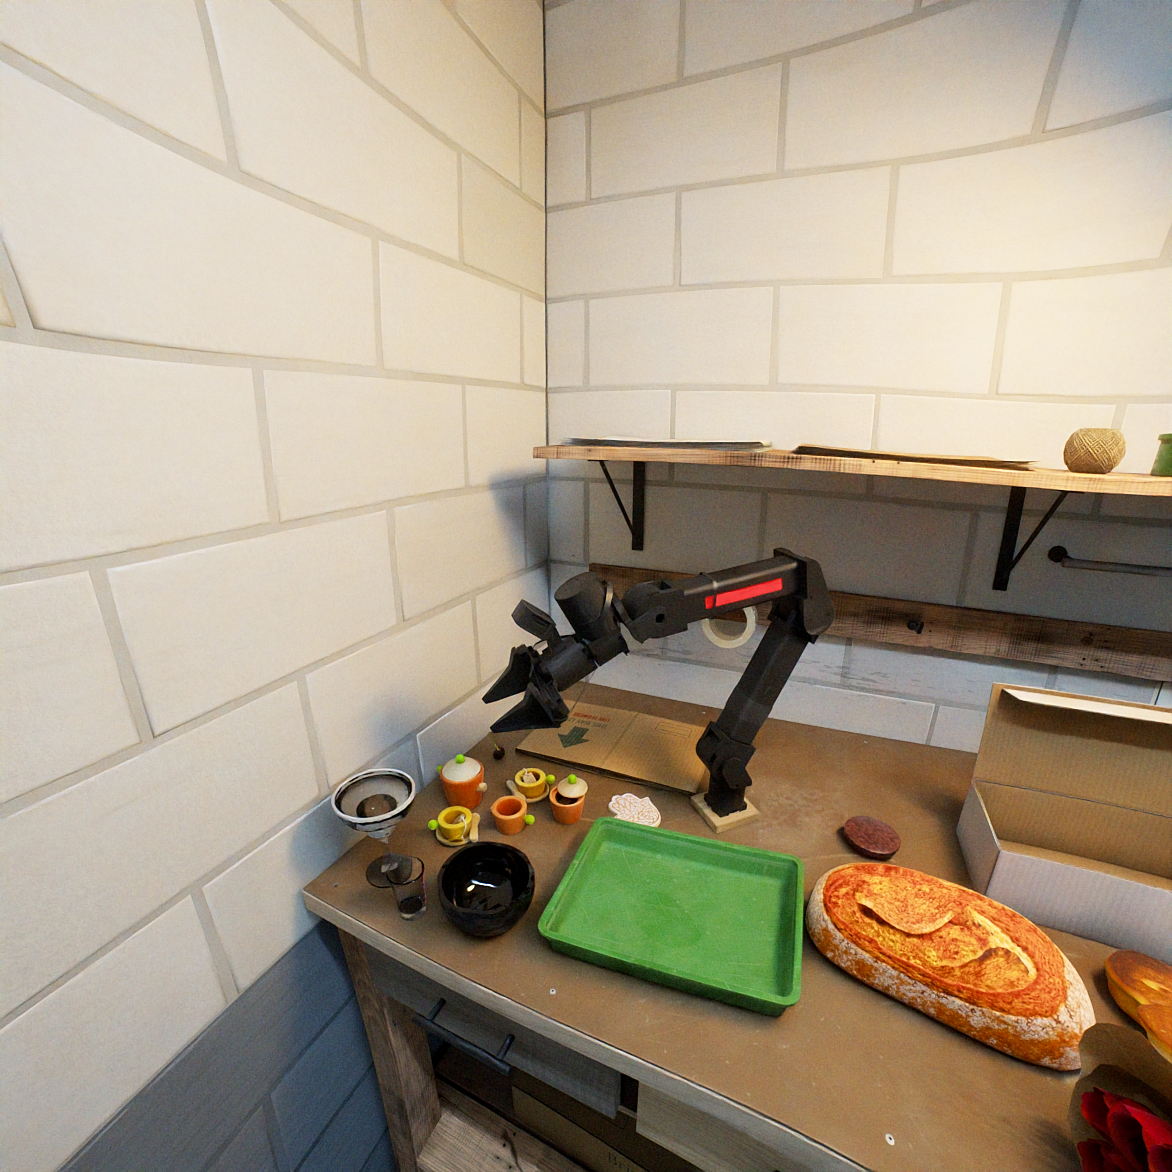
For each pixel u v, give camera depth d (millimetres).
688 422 1082
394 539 822
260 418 585
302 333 615
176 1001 553
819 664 1101
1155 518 795
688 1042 506
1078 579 861
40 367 399
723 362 1022
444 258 825
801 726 1131
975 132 761
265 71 524
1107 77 696
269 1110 685
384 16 645
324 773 734
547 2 956
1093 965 574
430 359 836
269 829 650
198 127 477
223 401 539
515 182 960
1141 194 710
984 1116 444
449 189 805
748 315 979
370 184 665
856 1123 437
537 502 1216
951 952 508
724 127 898
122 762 485
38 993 449
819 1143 426
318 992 743
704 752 822
